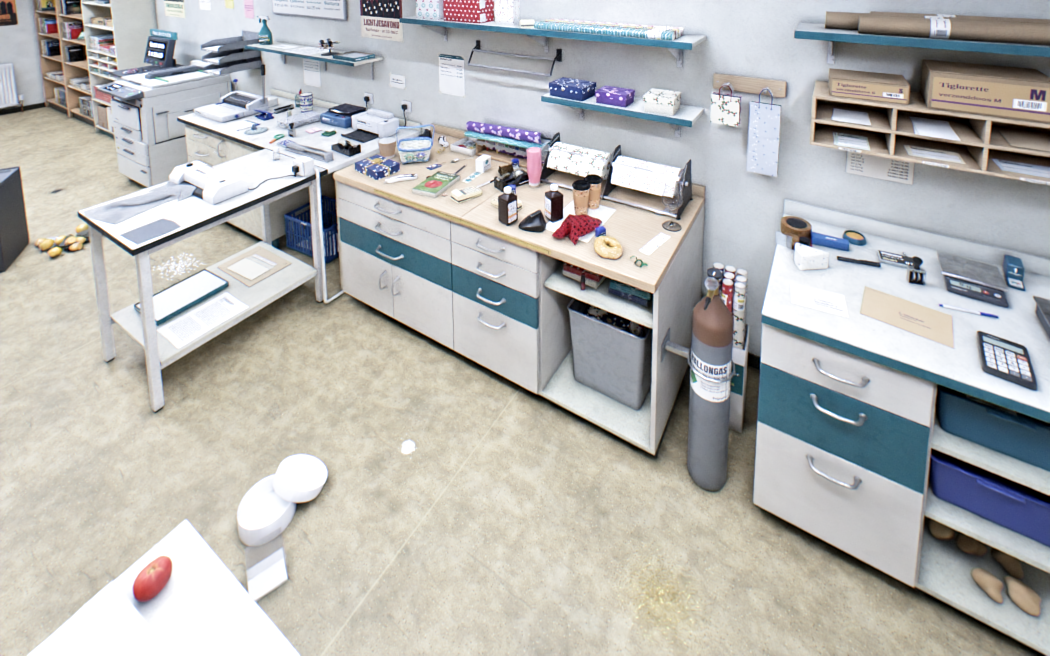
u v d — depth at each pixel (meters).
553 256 1.914
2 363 2.324
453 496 1.747
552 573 1.528
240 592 1.015
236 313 2.355
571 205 2.251
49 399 2.134
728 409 1.746
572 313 2.070
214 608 0.990
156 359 2.058
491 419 2.038
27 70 6.186
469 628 1.403
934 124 1.761
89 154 4.799
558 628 1.403
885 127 1.740
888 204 1.959
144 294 2.008
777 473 1.594
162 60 4.534
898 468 1.414
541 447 1.921
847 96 1.792
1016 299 1.605
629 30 2.198
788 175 2.139
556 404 2.103
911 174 1.906
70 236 3.288
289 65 3.995
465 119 3.071
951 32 1.589
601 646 1.366
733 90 2.168
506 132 2.706
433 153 2.854
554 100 2.452
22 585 1.501
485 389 2.180
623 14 2.457
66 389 2.184
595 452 1.901
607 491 1.763
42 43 6.215
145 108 3.837
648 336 1.963
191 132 3.562
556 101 2.447
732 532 1.636
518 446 1.925
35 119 5.845
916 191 1.907
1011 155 1.715
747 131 2.208
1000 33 1.527
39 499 1.740
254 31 4.211
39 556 1.574
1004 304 1.564
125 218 2.171
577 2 2.583
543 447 1.921
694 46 2.073
